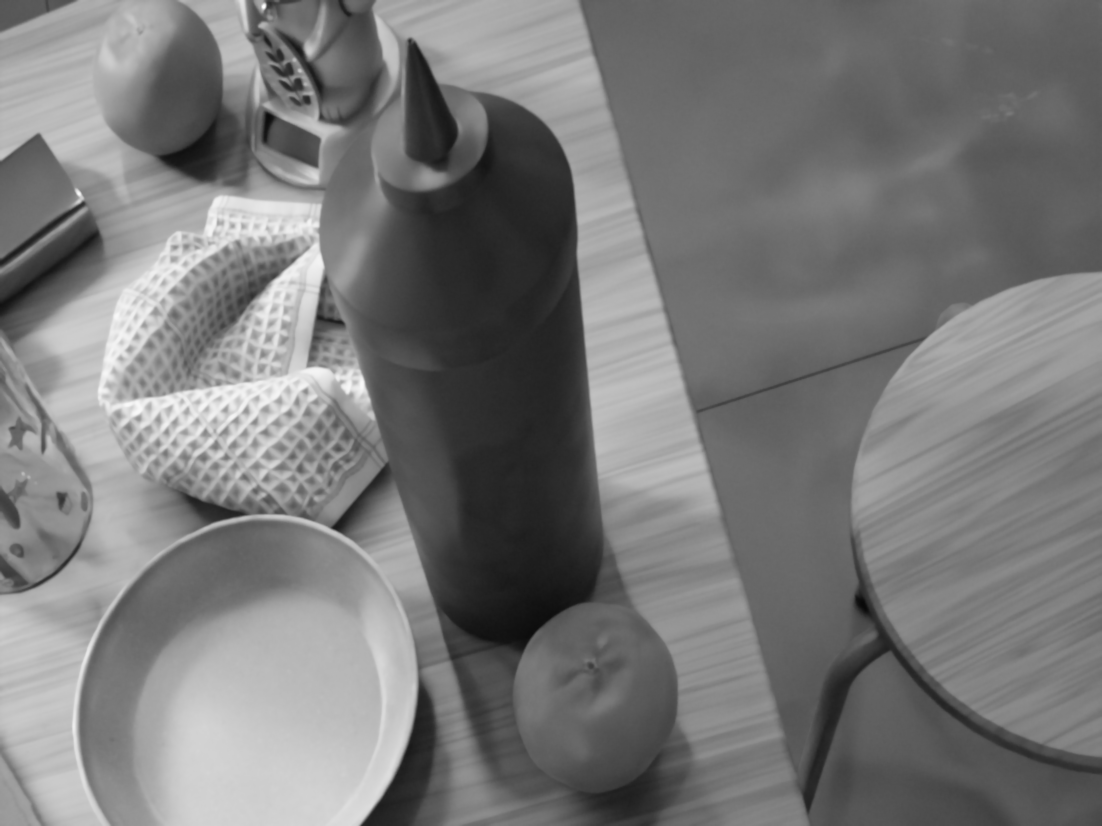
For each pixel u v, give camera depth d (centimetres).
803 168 151.2
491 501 48.8
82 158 70.4
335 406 59.4
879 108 151.7
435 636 58.7
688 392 60.1
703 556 57.6
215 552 59.9
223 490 59.6
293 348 61.4
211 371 61.7
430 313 40.8
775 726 54.8
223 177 68.4
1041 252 142.8
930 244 145.5
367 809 54.1
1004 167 146.6
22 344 67.5
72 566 63.1
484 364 42.5
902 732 130.3
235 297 63.0
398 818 56.5
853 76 153.6
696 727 55.4
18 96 72.6
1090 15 150.4
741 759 54.6
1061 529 85.8
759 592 137.2
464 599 55.6
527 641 57.9
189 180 68.7
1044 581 85.0
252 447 59.2
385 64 66.2
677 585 57.4
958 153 148.2
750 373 144.7
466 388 43.3
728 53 157.6
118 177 69.6
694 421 59.6
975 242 144.6
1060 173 145.2
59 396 66.1
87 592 62.5
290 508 59.8
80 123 71.2
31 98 72.3
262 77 66.3
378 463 60.6
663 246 151.4
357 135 65.5
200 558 59.9
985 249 144.1
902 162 149.1
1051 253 142.6
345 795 56.7
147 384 60.7
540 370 44.1
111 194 69.4
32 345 67.4
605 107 65.4
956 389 90.0
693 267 149.9
